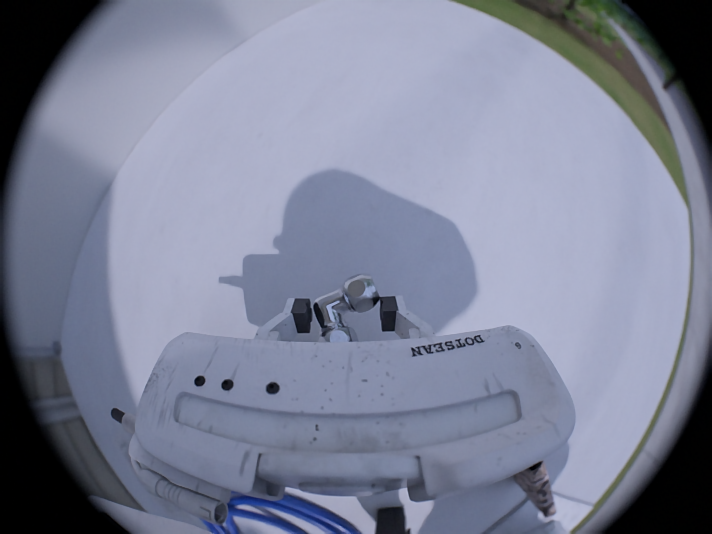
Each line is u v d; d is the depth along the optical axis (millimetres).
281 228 244
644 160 230
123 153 301
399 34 312
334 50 308
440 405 72
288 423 68
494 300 214
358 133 262
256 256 240
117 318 241
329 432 66
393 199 241
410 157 250
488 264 221
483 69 281
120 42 126
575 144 244
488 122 256
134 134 300
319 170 255
